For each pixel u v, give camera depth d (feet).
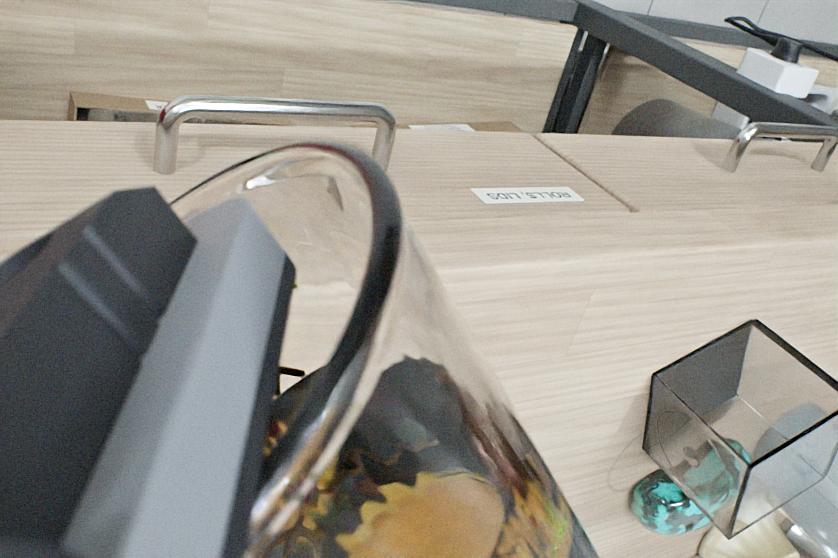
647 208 1.556
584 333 1.236
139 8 2.736
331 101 1.281
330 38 3.151
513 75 3.702
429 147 1.560
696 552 2.161
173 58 2.899
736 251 1.308
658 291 1.266
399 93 3.462
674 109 4.192
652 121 4.162
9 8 2.540
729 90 3.009
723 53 4.387
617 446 1.529
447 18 3.350
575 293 1.161
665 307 1.306
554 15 3.671
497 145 1.664
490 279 1.051
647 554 1.979
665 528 1.664
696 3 4.879
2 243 0.822
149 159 1.233
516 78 3.722
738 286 1.382
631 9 4.660
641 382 1.420
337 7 3.086
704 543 2.105
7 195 1.045
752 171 1.945
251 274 0.164
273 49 3.064
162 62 2.888
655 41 3.310
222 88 3.060
